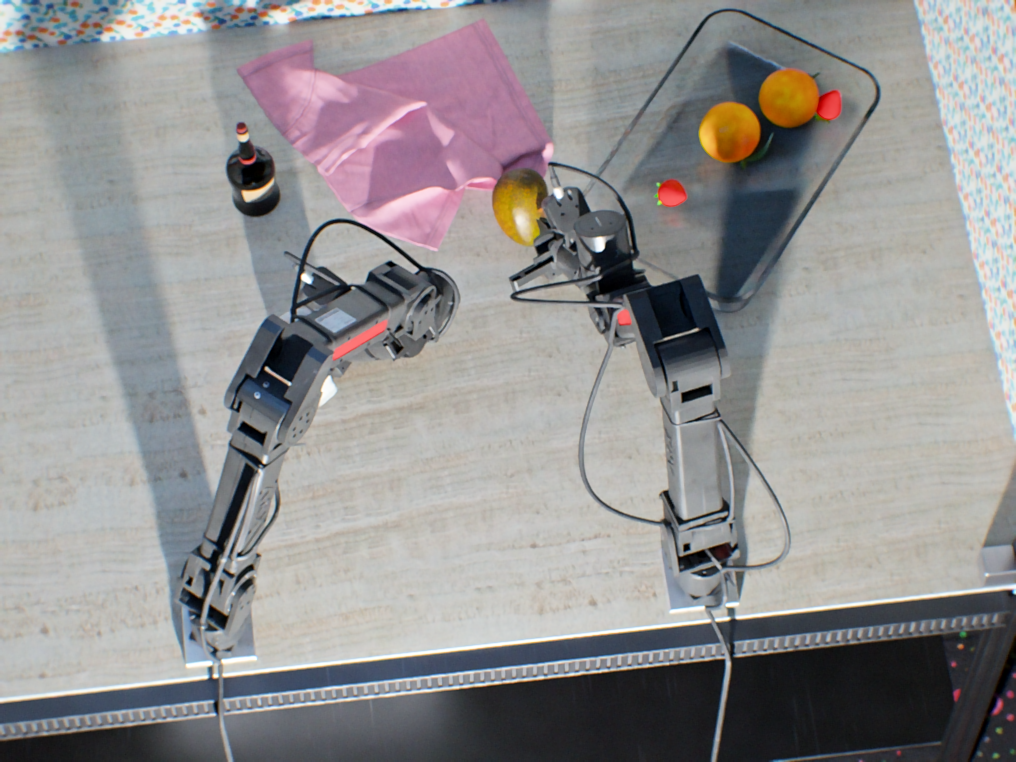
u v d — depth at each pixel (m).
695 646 3.383
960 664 4.279
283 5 3.774
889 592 3.413
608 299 3.340
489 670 3.370
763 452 3.503
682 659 3.419
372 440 3.511
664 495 3.313
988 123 3.473
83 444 3.509
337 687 3.360
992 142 3.463
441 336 3.397
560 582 3.420
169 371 3.558
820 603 3.406
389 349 3.341
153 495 3.476
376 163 3.701
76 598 3.411
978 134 3.533
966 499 3.472
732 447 3.506
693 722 3.992
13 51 3.788
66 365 3.562
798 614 3.403
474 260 3.633
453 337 3.580
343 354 3.182
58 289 3.614
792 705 4.004
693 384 3.129
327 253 3.639
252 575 3.291
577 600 3.409
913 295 3.608
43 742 3.979
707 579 3.350
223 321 3.591
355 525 3.456
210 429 3.519
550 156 3.706
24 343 3.577
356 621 3.396
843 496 3.474
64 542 3.446
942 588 3.415
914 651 4.043
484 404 3.535
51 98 3.752
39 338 3.580
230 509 3.206
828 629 3.394
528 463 3.496
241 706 3.377
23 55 3.785
